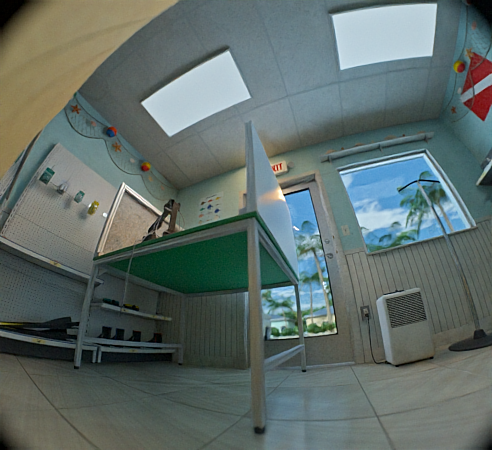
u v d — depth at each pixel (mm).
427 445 197
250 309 614
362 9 999
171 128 2182
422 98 1664
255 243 721
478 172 1354
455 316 1054
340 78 1667
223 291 1858
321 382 923
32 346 743
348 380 864
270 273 1422
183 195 3121
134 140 2295
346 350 1399
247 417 543
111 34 221
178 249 1030
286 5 1089
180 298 2222
